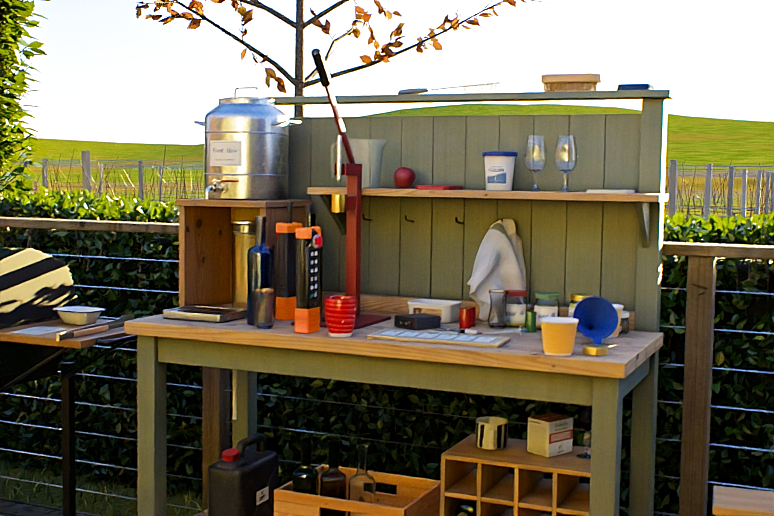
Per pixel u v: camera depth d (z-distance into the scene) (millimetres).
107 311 4545
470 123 3108
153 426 2979
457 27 5853
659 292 2918
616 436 2446
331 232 3316
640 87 2854
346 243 3046
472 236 3128
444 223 3161
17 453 4812
